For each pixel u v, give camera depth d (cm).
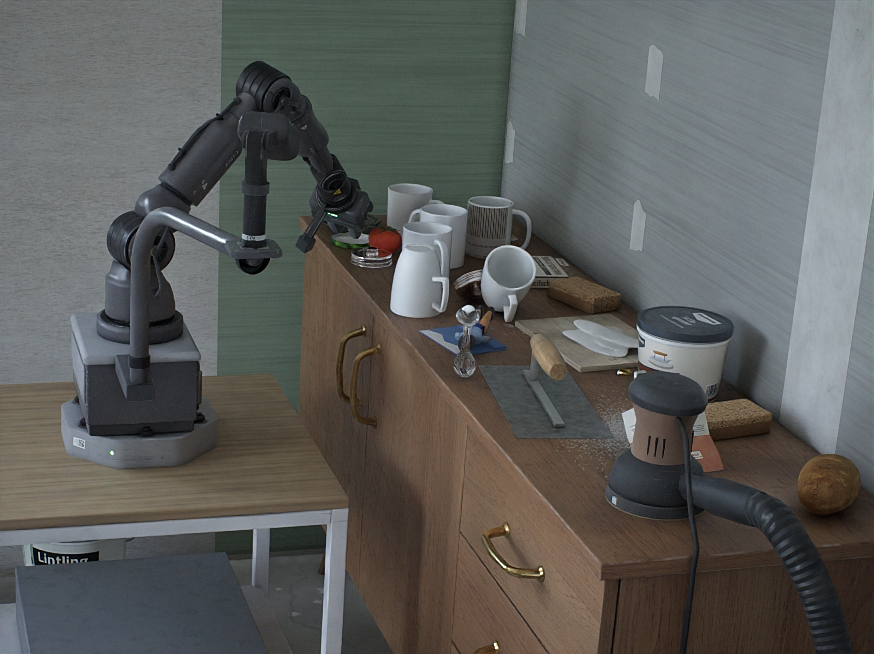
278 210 328.5
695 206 258.5
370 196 333.1
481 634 233.1
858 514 206.5
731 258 248.0
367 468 287.3
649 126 273.2
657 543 195.1
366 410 286.6
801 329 229.3
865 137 212.4
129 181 318.1
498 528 220.6
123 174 317.3
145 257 232.2
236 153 257.4
